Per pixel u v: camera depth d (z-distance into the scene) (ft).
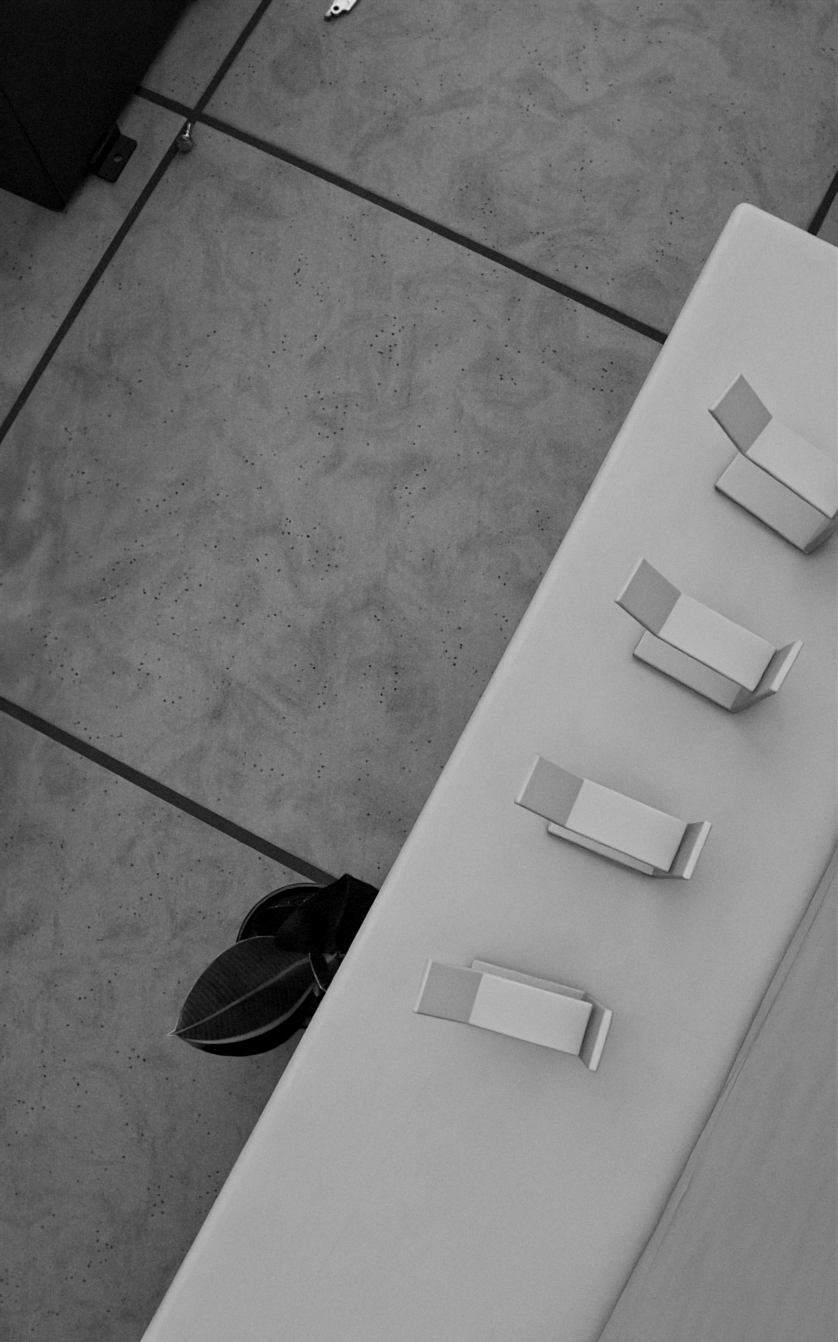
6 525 4.181
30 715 4.098
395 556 4.153
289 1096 1.569
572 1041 1.438
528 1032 1.440
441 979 1.417
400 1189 1.552
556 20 4.417
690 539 1.662
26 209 4.341
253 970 3.190
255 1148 1.562
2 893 4.015
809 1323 1.488
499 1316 1.529
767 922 1.592
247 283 4.288
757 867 1.602
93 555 4.163
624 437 1.684
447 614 4.125
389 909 1.600
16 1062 3.941
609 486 1.673
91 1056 3.942
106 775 4.064
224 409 4.227
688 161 4.336
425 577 4.142
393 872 1.612
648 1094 1.565
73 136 4.089
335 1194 1.552
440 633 4.116
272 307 4.275
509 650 1.650
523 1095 1.566
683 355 1.697
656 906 1.597
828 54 4.393
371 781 4.053
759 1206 1.507
